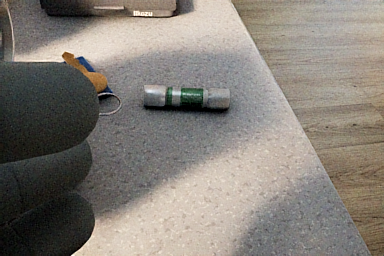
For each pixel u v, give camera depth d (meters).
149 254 0.165
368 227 1.032
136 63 0.266
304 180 0.200
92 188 0.187
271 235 0.175
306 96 1.432
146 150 0.208
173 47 0.283
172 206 0.183
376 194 1.117
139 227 0.174
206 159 0.206
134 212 0.179
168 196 0.187
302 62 1.597
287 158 0.211
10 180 0.064
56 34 0.286
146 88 0.226
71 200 0.088
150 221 0.176
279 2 1.994
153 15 0.312
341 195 1.106
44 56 0.264
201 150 0.211
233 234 0.174
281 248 0.171
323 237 0.176
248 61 0.277
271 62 1.579
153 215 0.179
